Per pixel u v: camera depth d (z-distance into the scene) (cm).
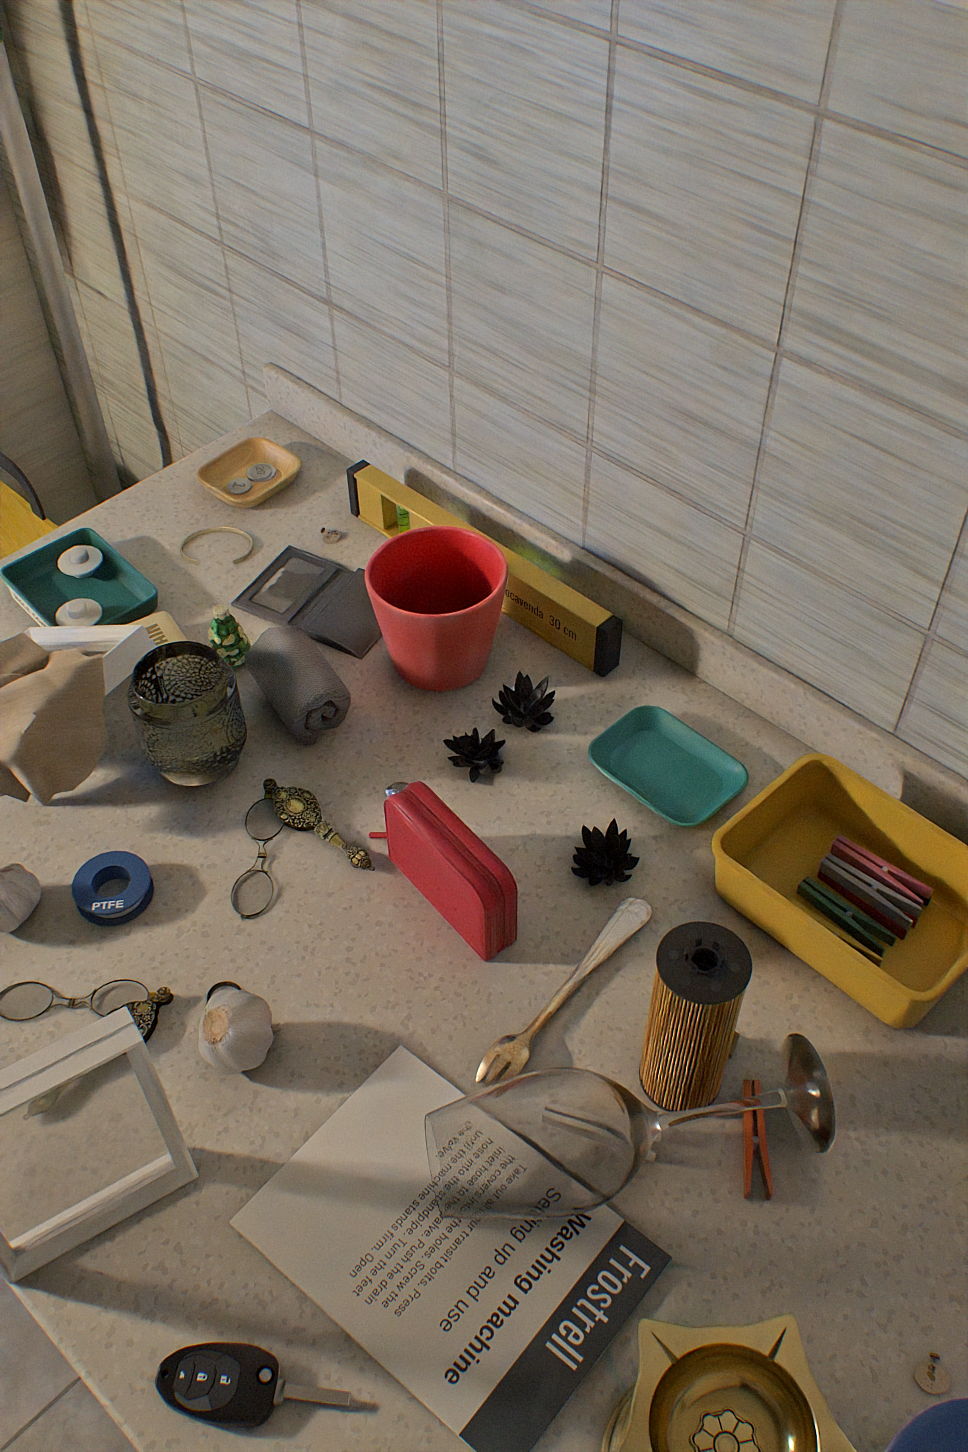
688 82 78.6
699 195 82.5
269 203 115.1
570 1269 75.8
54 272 134.4
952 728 92.2
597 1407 71.4
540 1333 73.5
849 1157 80.5
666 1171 80.0
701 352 89.5
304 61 101.7
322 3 96.8
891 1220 77.9
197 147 118.1
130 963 90.0
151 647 98.1
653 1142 81.2
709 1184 79.5
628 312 92.2
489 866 85.9
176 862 95.5
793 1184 79.4
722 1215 78.2
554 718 104.4
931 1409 60.5
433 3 89.3
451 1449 70.1
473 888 84.9
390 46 94.3
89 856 96.0
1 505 148.7
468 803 98.9
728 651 102.6
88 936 91.4
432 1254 76.5
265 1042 82.4
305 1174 79.7
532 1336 73.4
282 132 108.4
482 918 86.2
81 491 178.6
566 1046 85.6
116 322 148.0
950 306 74.6
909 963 89.1
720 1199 78.8
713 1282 75.7
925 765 94.4
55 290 135.7
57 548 116.1
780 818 95.9
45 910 92.9
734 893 90.6
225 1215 78.5
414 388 115.0
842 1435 62.1
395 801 89.5
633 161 84.7
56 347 163.1
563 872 94.6
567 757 101.8
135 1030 68.0
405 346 112.6
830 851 93.7
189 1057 85.3
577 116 85.9
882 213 74.4
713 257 84.4
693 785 99.4
